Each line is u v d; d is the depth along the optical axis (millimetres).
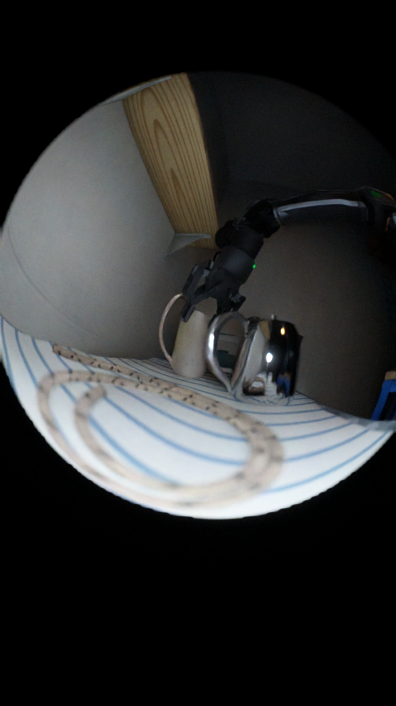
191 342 249
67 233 128
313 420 84
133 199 260
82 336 188
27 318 56
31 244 51
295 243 817
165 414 88
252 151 871
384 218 85
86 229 168
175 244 487
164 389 127
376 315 535
